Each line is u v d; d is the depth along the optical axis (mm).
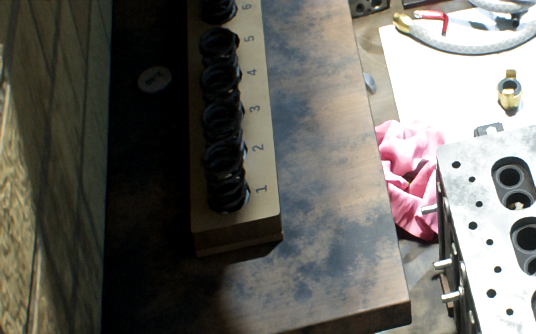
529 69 1616
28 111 621
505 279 1150
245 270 769
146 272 771
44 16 697
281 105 885
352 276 761
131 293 759
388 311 745
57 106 699
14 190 568
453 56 1643
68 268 668
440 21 1702
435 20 1704
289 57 926
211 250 777
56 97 700
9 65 592
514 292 1138
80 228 719
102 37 910
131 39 951
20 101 605
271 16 965
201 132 834
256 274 766
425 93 1589
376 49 1664
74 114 750
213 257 778
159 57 933
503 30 1680
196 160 814
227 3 950
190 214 807
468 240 1189
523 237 1219
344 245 781
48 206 638
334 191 817
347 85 899
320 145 852
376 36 1685
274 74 912
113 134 870
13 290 541
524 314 1119
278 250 780
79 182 736
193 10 939
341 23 955
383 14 1722
